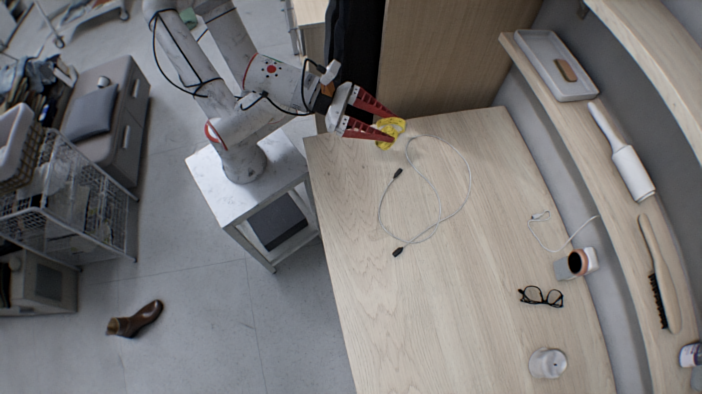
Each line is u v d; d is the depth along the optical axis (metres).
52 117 1.455
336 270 0.780
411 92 0.960
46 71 1.388
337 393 1.337
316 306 1.514
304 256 1.620
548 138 0.843
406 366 0.683
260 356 1.401
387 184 0.882
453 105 1.067
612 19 0.307
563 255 0.796
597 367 0.656
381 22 0.747
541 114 0.850
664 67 0.262
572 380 0.648
